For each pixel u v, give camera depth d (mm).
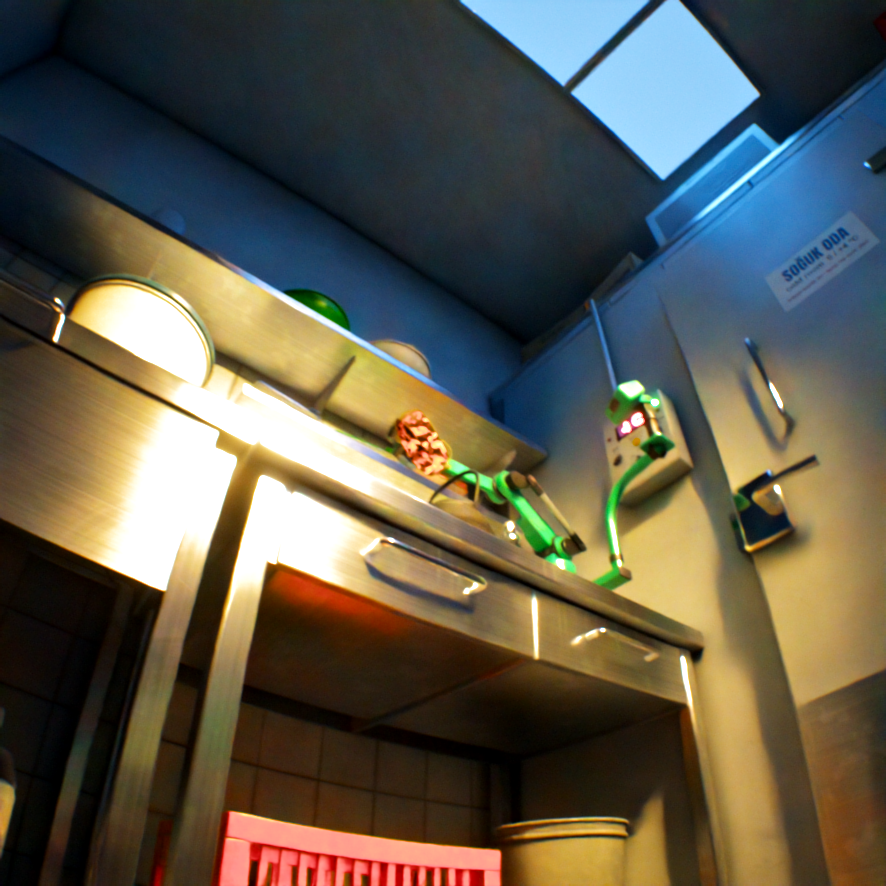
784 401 1287
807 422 1214
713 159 2120
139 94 2092
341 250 2471
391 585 836
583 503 1826
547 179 2452
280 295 1604
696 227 1942
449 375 2491
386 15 1936
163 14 1856
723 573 1321
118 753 498
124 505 610
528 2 1864
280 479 807
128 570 576
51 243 1419
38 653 998
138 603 1124
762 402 1340
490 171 2430
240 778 1139
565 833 923
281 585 792
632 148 2287
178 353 1007
